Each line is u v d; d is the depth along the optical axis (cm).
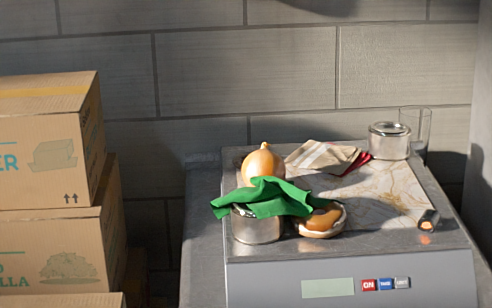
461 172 176.1
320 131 169.7
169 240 179.5
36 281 136.4
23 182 131.7
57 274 135.9
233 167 143.7
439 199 128.9
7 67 159.5
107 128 166.7
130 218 176.5
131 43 159.0
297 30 159.7
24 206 133.7
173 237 179.2
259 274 113.6
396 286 113.1
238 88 164.5
